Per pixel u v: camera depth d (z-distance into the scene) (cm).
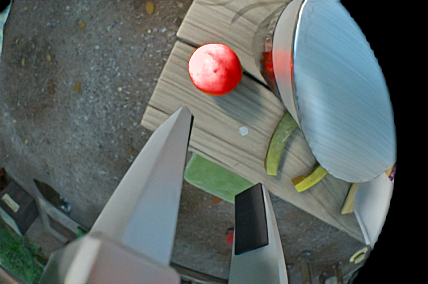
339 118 5.6
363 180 6.3
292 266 163.4
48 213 210.4
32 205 203.8
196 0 18.1
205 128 26.1
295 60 5.2
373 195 18.2
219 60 17.0
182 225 156.4
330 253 145.5
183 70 22.9
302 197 27.9
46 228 242.2
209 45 17.8
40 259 371.2
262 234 6.6
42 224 243.4
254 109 23.3
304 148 23.9
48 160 157.7
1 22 92.7
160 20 85.8
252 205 8.1
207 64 17.4
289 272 159.2
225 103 23.8
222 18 18.7
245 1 16.8
